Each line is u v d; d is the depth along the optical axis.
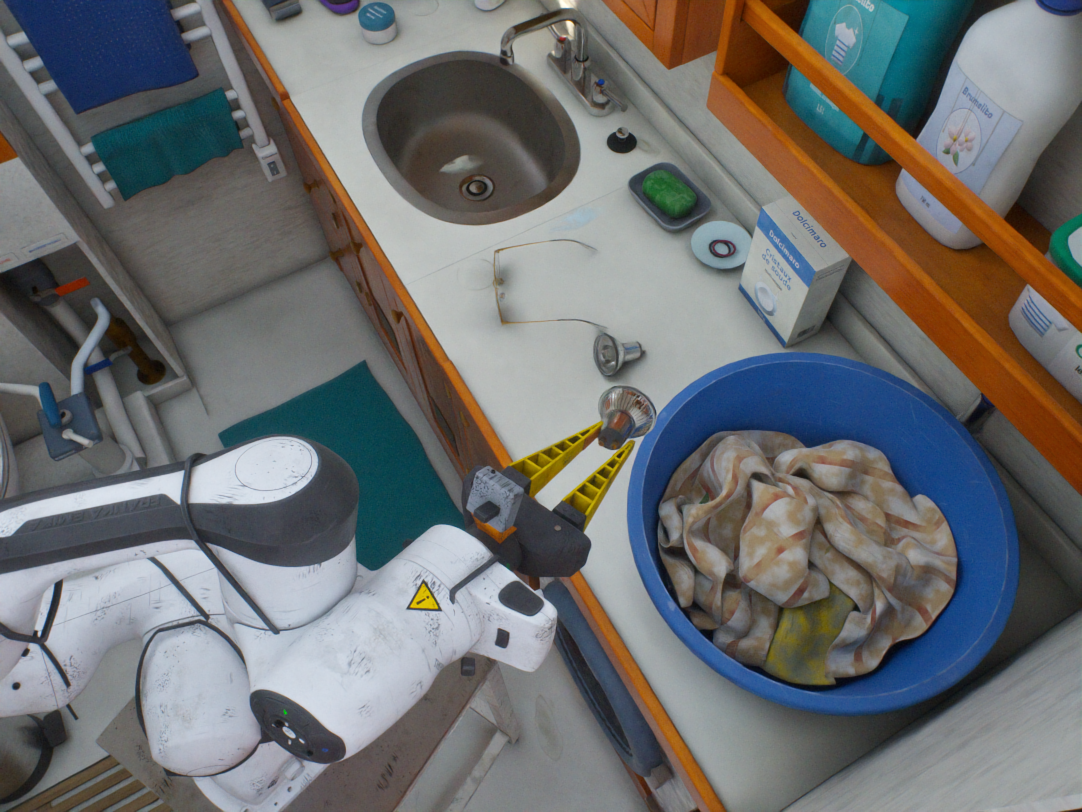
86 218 1.841
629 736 1.230
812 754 0.912
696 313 1.199
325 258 2.352
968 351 0.736
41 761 1.695
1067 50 0.630
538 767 1.698
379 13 1.477
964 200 0.688
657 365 1.158
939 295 0.740
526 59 1.471
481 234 1.280
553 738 1.725
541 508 0.692
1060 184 0.777
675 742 0.908
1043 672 0.595
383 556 1.914
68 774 1.714
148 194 1.913
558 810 1.659
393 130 1.486
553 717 1.744
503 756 1.710
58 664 0.722
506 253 1.261
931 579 0.925
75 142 1.660
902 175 0.815
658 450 0.935
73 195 1.822
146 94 1.731
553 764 1.700
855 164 0.858
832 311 1.167
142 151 1.727
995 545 0.871
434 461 2.038
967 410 0.949
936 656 0.849
